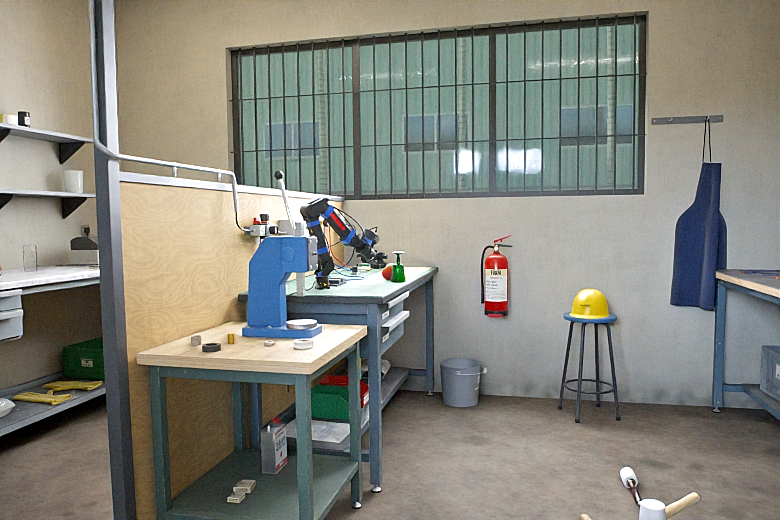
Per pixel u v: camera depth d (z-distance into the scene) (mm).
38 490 2486
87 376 3635
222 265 2393
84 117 3969
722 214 3408
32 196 3542
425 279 3521
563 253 3640
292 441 2582
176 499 1989
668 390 3553
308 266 2058
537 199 3652
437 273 3838
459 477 2591
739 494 2374
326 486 2082
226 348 1914
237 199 2417
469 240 3772
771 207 3343
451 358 3784
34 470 2691
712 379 3489
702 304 3374
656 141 3463
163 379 1889
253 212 2661
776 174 3323
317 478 2148
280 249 2093
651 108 3455
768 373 3132
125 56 4265
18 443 3028
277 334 2077
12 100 3399
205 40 4103
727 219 3403
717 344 3353
